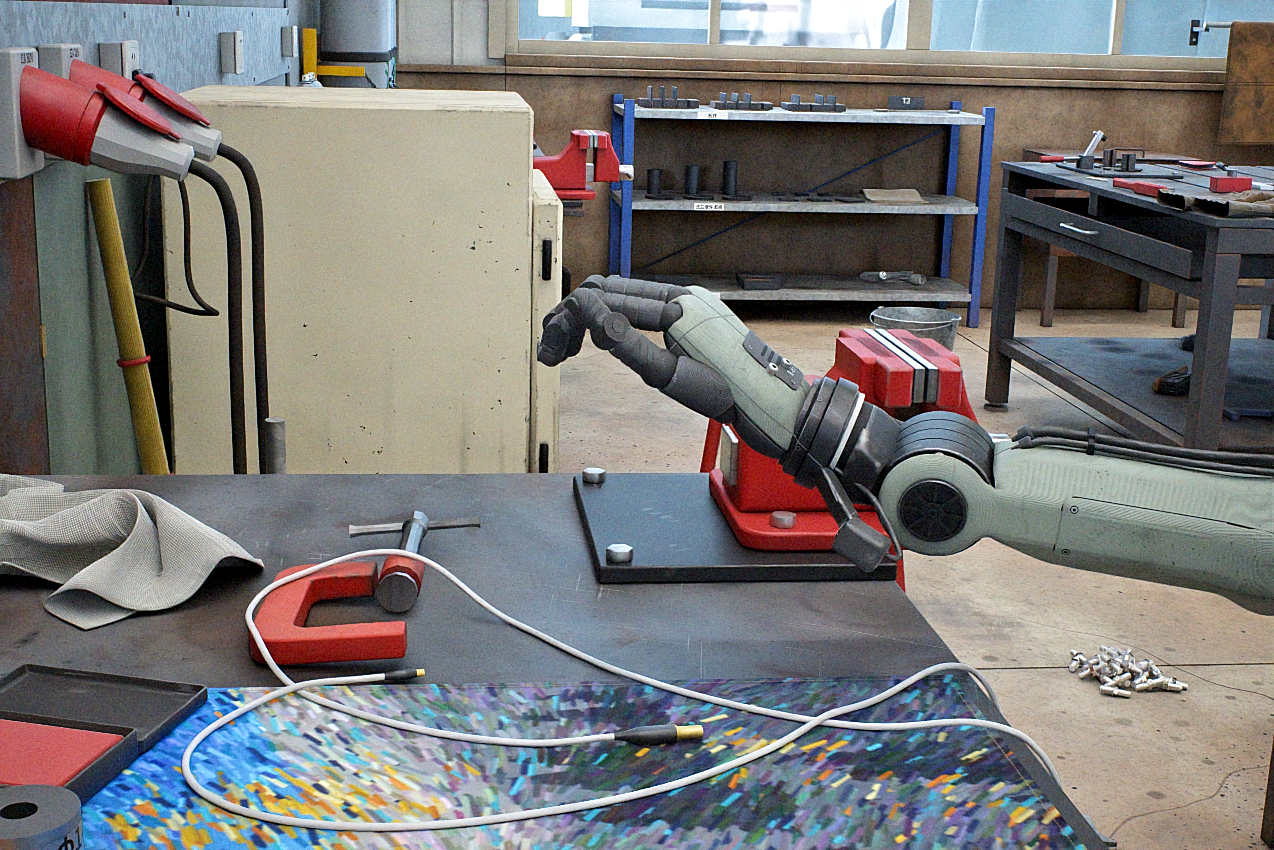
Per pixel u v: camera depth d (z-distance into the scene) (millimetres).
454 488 1277
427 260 2395
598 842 734
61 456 1943
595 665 936
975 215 6706
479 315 2423
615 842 734
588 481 1259
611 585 1069
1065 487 890
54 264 1908
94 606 994
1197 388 3864
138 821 741
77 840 695
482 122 2355
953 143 7043
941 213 6662
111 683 879
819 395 916
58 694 866
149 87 1836
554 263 2421
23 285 1768
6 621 978
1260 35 6968
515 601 1035
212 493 1246
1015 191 5162
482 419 2461
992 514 898
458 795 774
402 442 2456
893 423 950
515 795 776
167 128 1651
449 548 1133
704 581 1078
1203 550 876
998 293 5245
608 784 789
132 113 1620
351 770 797
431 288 2405
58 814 692
